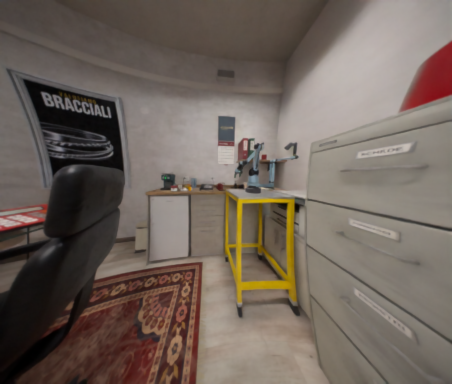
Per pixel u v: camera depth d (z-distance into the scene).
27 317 0.396
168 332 0.839
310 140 1.360
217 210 1.368
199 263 1.325
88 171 0.439
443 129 0.407
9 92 1.579
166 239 1.336
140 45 1.646
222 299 0.993
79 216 0.424
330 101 1.220
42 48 1.578
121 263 1.396
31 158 1.627
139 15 1.479
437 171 0.407
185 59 1.704
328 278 0.646
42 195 1.663
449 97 0.410
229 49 1.661
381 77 0.977
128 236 1.798
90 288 0.638
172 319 0.889
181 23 1.476
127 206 1.762
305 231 0.735
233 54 1.713
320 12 1.491
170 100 1.715
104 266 1.387
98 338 0.874
